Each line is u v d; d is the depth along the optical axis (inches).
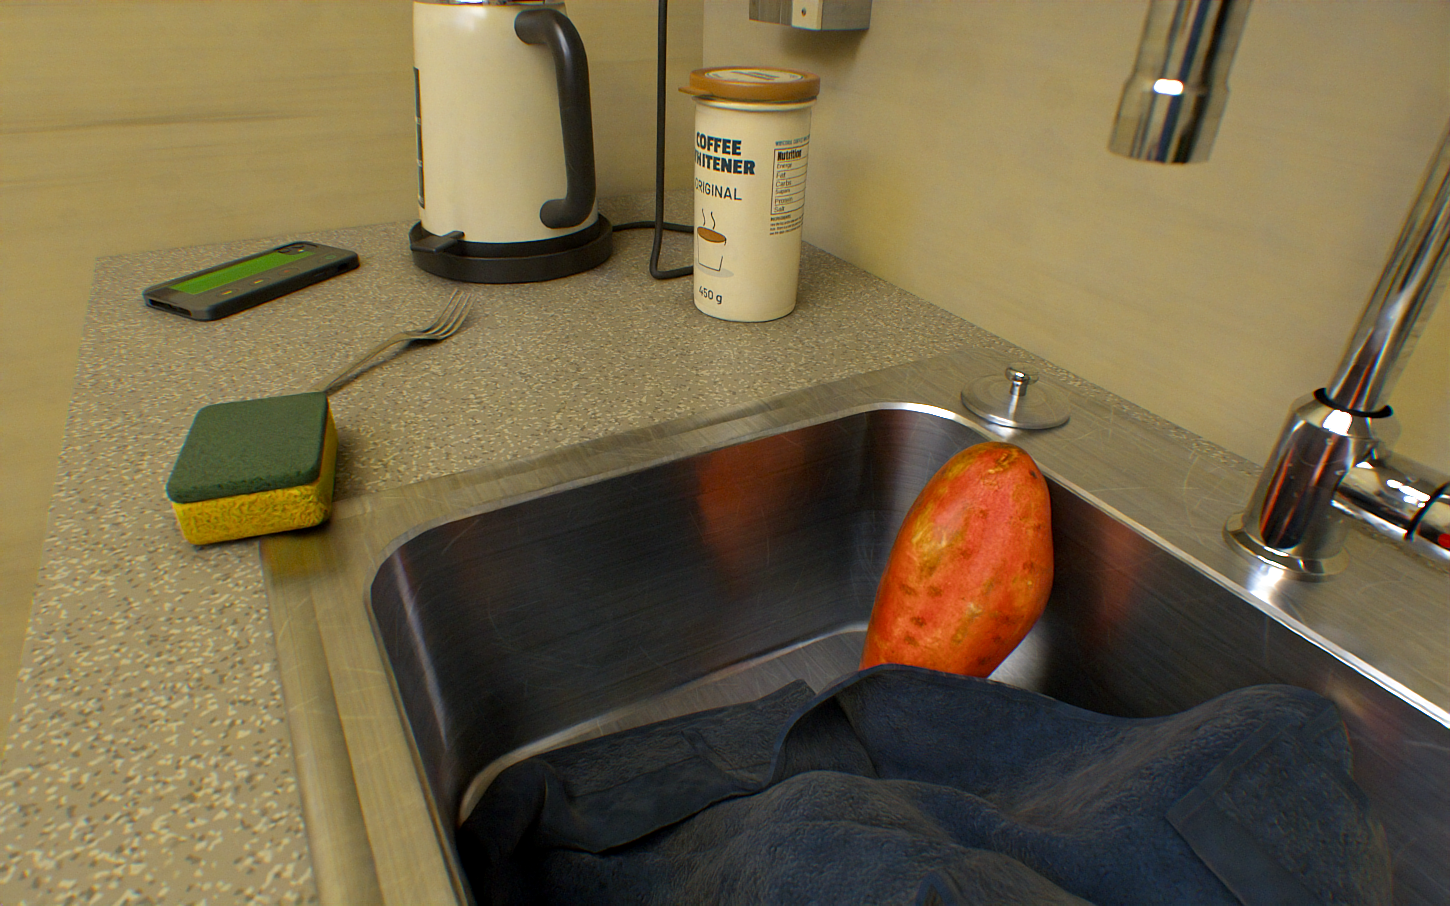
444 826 11.89
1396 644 14.10
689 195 38.10
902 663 18.38
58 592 14.56
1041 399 20.83
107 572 15.05
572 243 28.75
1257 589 15.25
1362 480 14.26
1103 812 14.13
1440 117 15.43
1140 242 21.25
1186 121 8.31
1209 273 19.89
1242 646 15.38
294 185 32.00
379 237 31.93
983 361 23.39
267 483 15.34
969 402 20.86
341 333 24.24
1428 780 13.13
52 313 30.17
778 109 22.25
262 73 29.83
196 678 12.97
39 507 32.97
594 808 17.98
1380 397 14.09
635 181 38.68
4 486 32.03
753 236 24.08
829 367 23.03
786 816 15.45
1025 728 18.22
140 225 30.21
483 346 23.68
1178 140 8.41
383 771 11.51
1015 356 23.96
